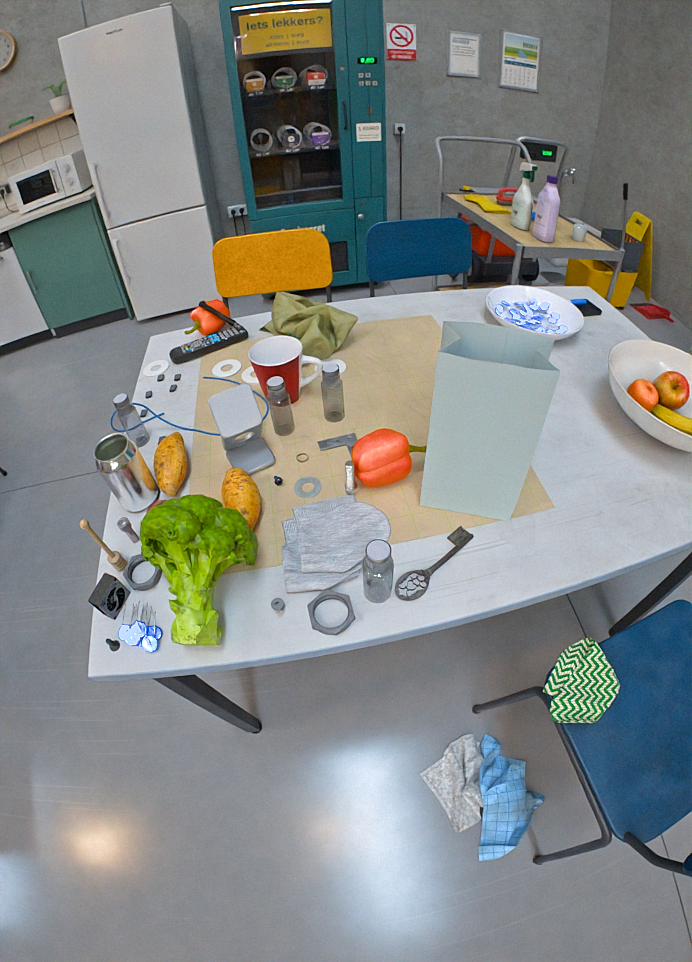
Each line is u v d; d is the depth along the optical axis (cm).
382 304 98.2
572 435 67.7
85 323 255.7
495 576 52.2
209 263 232.9
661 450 64.7
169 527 42.2
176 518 42.8
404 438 58.2
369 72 157.9
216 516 45.7
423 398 74.7
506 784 87.5
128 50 129.5
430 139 251.5
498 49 199.3
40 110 174.5
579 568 51.9
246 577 53.8
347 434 69.0
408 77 214.2
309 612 49.0
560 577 51.3
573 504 58.6
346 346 86.4
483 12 177.3
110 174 177.1
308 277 135.0
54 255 210.3
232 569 54.5
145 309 244.3
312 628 48.1
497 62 207.2
